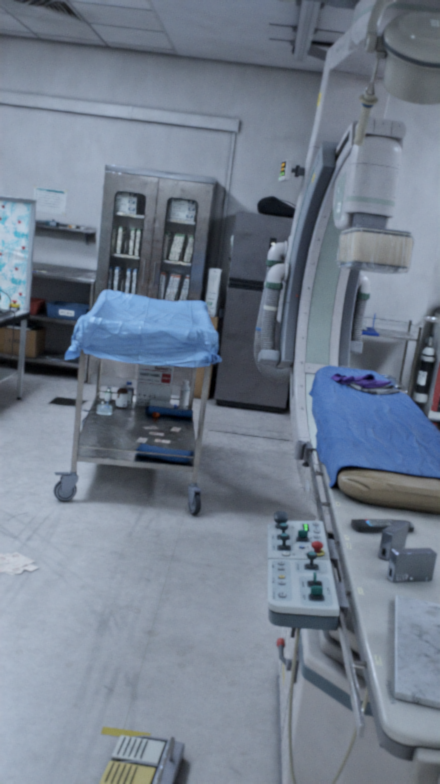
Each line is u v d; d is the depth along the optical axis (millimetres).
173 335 3922
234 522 4106
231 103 6669
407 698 1320
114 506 4120
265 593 3358
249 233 6261
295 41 5544
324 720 1892
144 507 4158
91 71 6674
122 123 6753
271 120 6681
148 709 2480
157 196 6417
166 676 2668
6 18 6026
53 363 6834
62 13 5703
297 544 1920
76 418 4007
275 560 1829
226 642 2930
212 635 2967
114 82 6683
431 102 2244
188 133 6741
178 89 6667
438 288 6716
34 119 6785
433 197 6363
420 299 6547
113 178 6405
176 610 3120
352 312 4669
